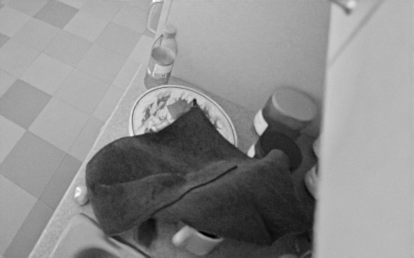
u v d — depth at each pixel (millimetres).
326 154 257
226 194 653
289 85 836
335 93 285
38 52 2280
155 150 805
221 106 946
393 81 209
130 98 958
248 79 887
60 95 2036
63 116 1935
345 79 277
